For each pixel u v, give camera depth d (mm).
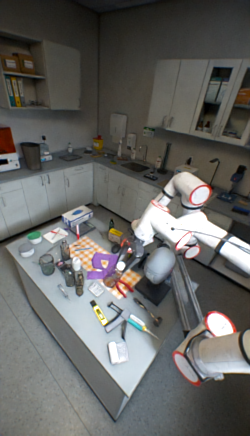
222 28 1846
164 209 661
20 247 1227
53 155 2909
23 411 1228
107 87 2997
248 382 1468
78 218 1548
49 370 1416
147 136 2852
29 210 2489
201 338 644
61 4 2254
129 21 2395
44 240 1377
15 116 2405
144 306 1008
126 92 2808
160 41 2249
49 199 2653
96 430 1189
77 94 2568
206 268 2426
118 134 3080
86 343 848
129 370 780
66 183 2755
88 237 1450
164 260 894
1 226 2294
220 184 2421
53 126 2836
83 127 3240
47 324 1522
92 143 3543
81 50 2658
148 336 897
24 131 2563
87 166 2917
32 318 1716
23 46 2150
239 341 480
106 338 873
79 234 1434
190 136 2439
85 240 1417
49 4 2170
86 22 2547
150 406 1304
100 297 1042
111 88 2955
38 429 1171
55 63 2200
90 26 2608
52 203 2723
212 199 2125
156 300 1015
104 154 3063
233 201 2135
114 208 3117
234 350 488
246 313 1953
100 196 3247
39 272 1142
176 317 987
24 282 1478
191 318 1854
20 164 2472
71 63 2334
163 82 2103
